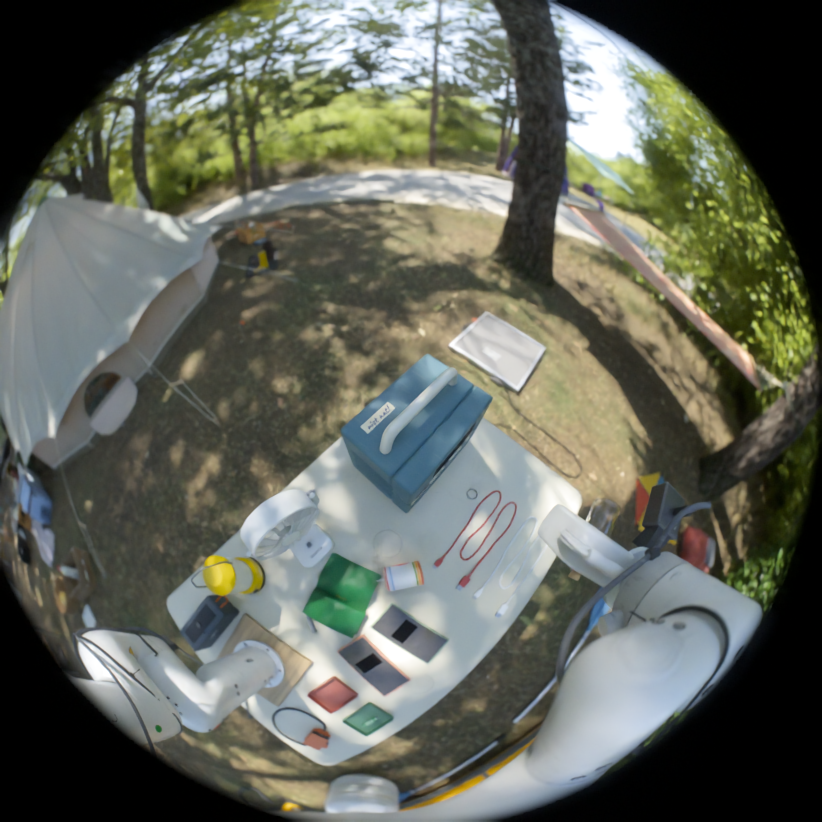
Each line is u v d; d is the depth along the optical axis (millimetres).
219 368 1698
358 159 7280
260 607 414
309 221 3355
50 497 824
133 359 1438
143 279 1391
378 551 506
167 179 5226
